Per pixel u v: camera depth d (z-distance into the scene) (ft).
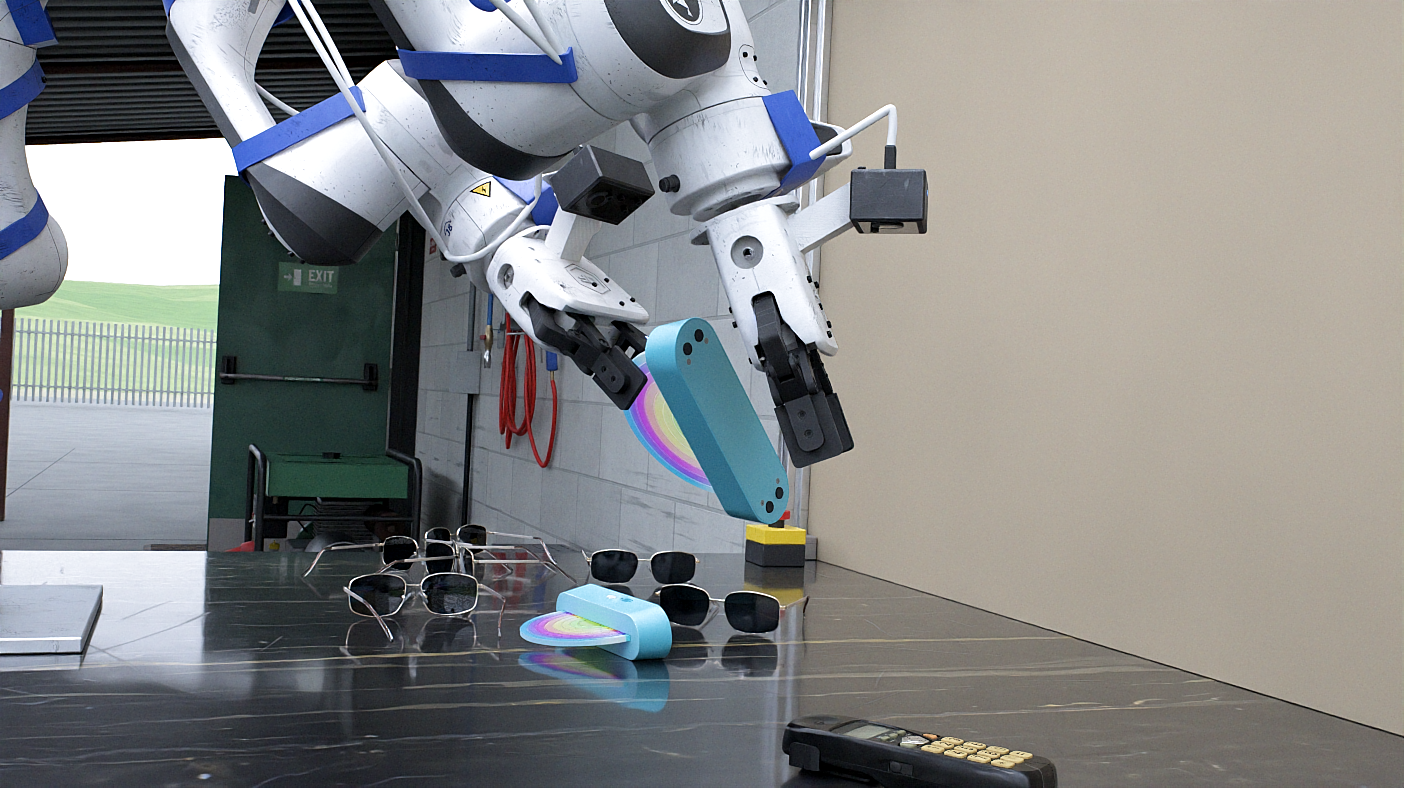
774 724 3.323
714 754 3.018
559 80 2.557
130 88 25.299
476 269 3.575
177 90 25.902
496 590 5.273
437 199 3.594
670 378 3.129
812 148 2.827
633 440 10.900
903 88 6.182
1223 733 3.458
